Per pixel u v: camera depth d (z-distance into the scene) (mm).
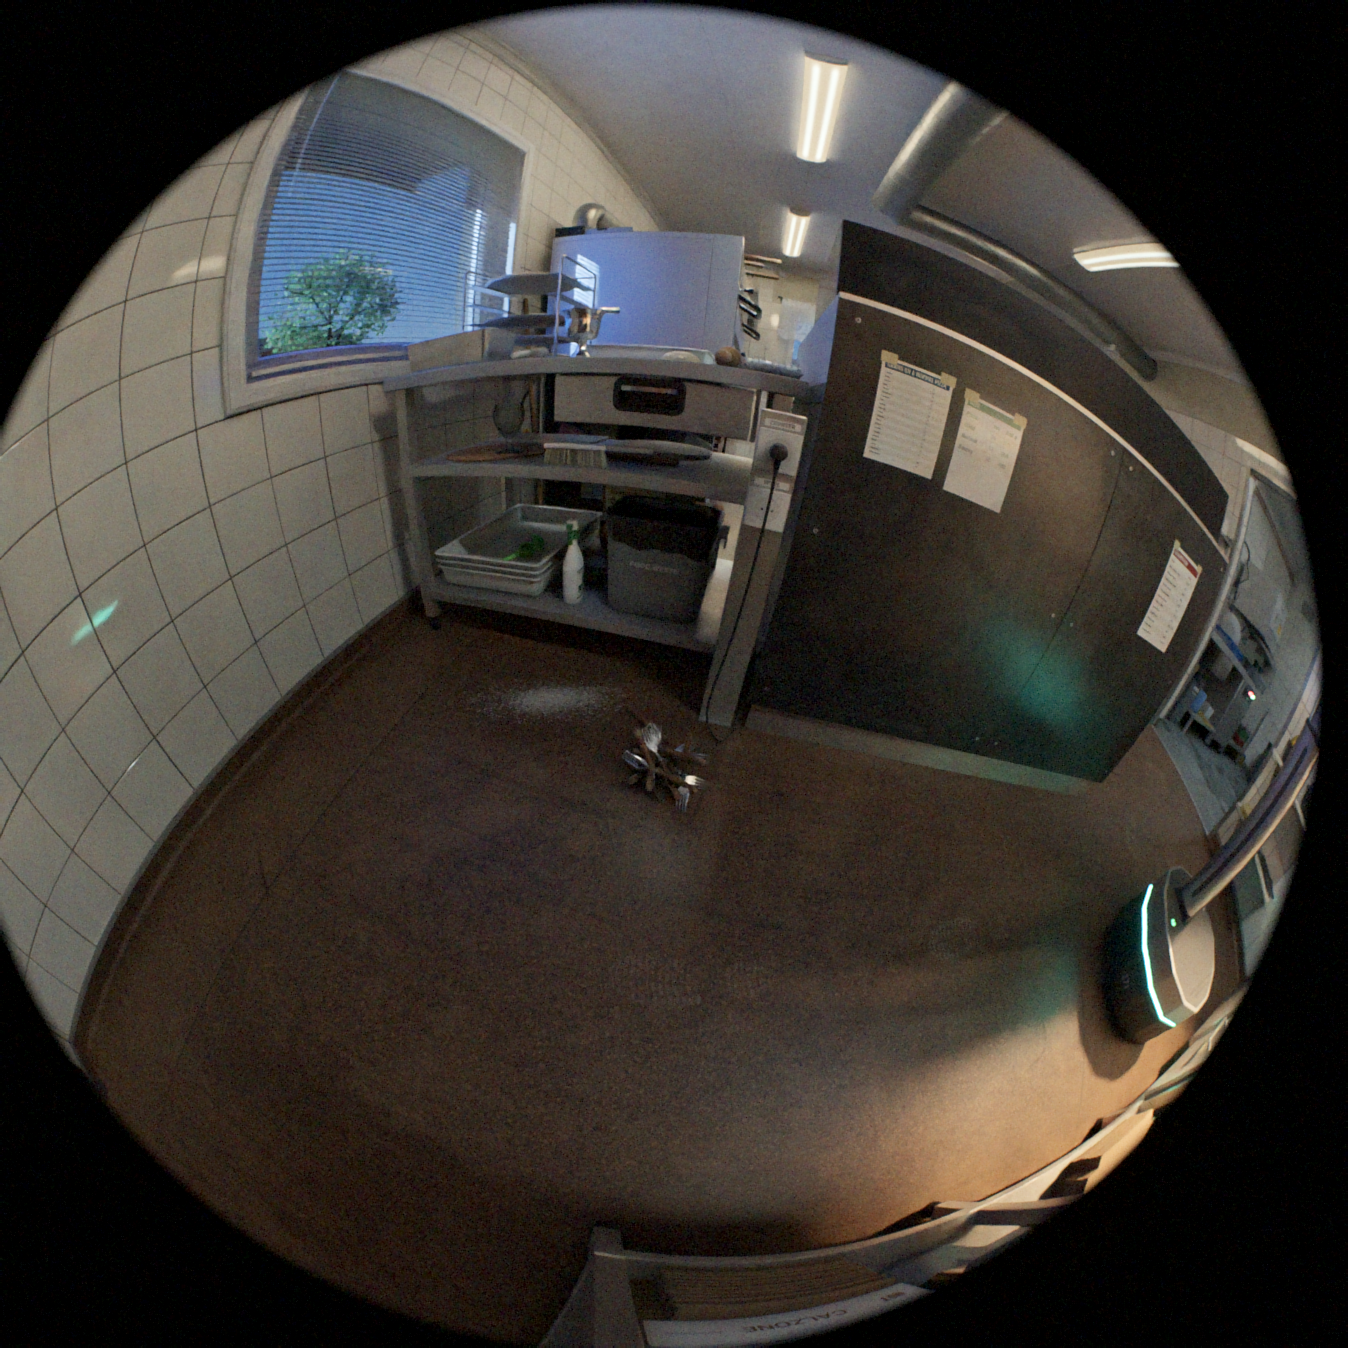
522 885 742
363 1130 289
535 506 1667
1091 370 326
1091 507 480
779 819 907
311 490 869
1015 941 592
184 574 550
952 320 438
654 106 598
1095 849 741
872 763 1055
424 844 779
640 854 823
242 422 560
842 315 483
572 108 592
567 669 1280
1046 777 934
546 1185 289
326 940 563
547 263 1399
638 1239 204
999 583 678
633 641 1425
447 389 1250
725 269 1231
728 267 1221
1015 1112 242
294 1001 441
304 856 689
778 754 1067
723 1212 249
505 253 1118
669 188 1660
